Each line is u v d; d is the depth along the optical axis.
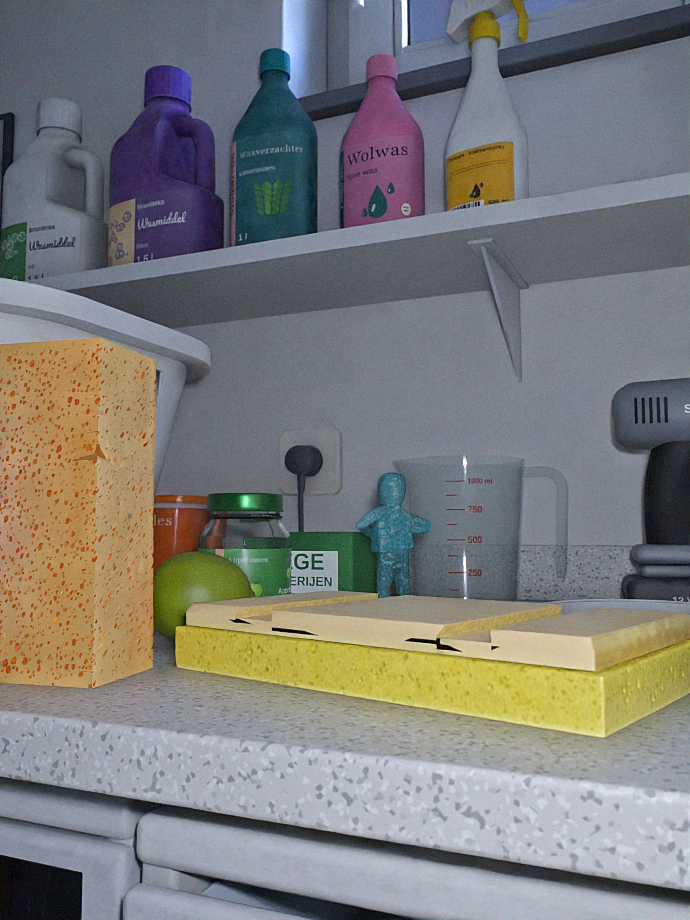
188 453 1.091
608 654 0.323
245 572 0.604
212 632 0.442
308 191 0.908
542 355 0.908
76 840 0.402
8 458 0.424
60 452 0.416
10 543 0.418
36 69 1.261
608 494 0.868
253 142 0.916
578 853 0.251
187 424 1.095
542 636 0.328
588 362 0.887
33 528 0.416
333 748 0.291
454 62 0.950
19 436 0.422
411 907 0.311
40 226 1.039
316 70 1.174
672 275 0.858
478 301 0.943
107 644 0.414
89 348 0.416
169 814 0.367
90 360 0.415
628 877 0.245
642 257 0.823
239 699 0.374
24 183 1.055
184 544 0.920
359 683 0.377
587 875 0.302
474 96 0.828
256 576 0.606
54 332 0.573
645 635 0.357
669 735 0.309
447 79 0.954
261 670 0.417
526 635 0.333
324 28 1.204
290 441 1.015
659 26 0.858
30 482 0.419
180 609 0.517
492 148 0.805
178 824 0.359
